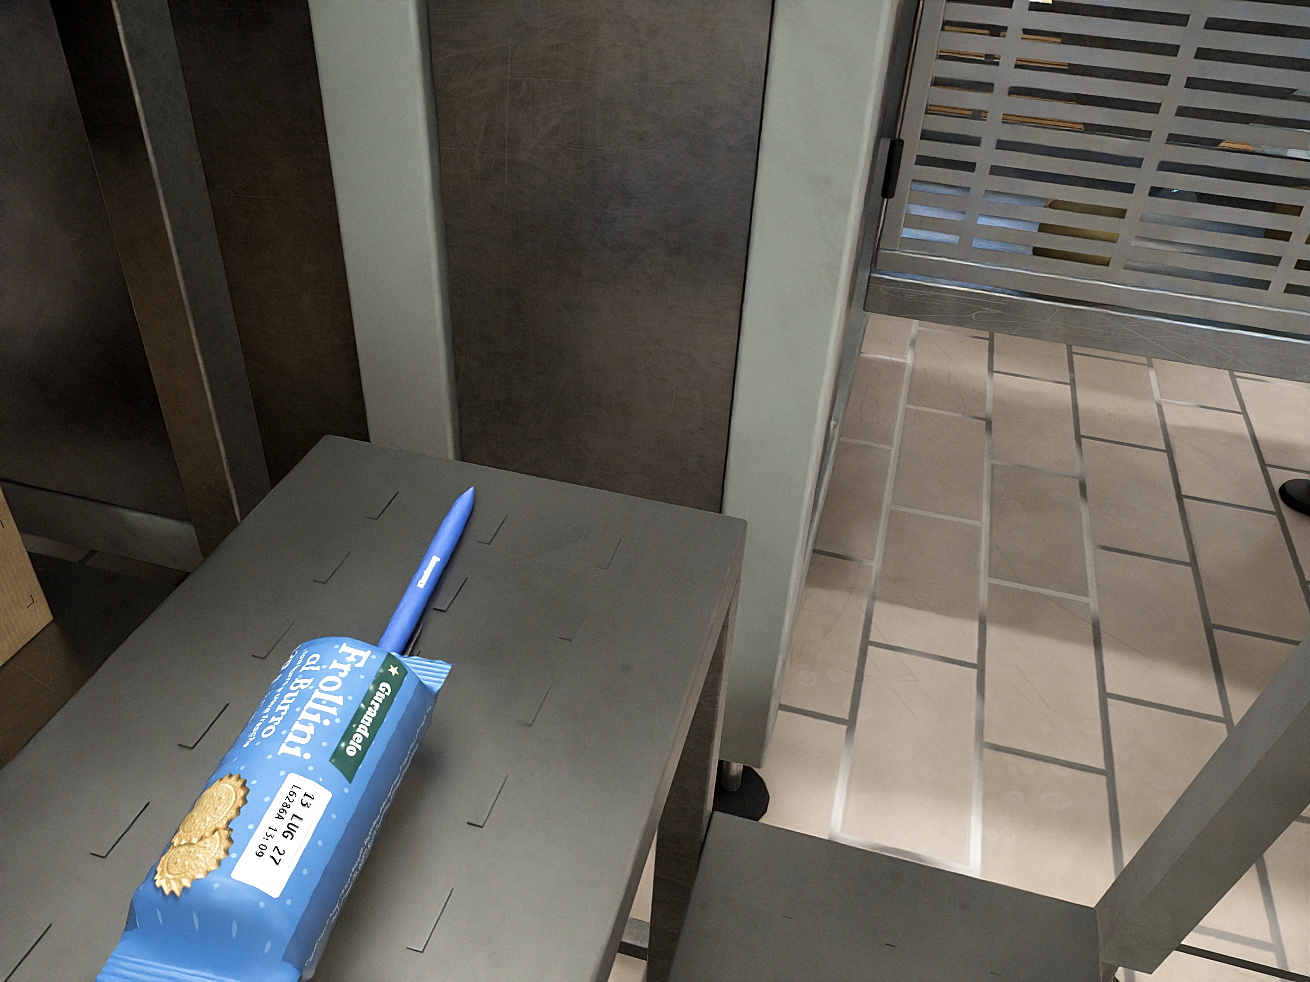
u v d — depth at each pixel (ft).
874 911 2.058
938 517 4.392
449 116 2.111
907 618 3.887
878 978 1.949
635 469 2.492
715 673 1.860
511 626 1.534
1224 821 2.129
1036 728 3.487
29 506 3.152
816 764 3.325
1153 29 2.656
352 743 1.137
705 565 1.664
